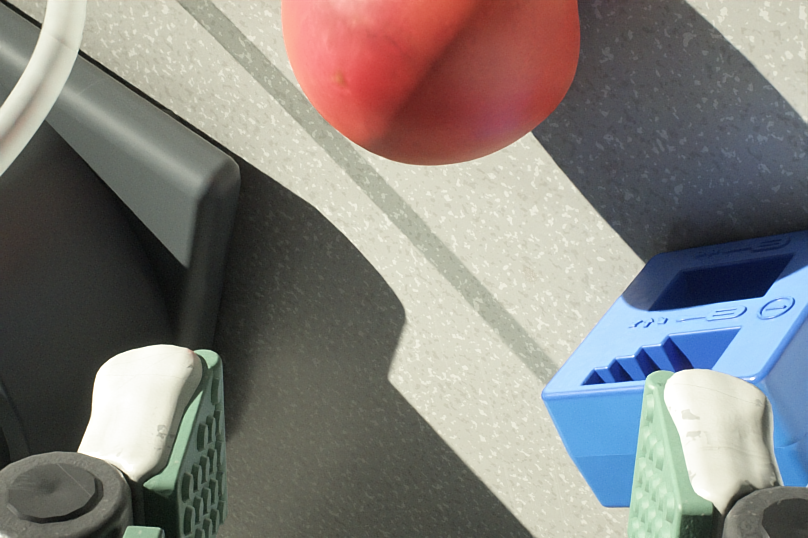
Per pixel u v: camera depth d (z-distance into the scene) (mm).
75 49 412
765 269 306
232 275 430
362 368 420
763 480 158
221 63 381
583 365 304
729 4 288
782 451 272
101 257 397
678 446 162
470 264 371
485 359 388
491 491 418
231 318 442
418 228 374
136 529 149
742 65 294
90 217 395
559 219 345
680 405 166
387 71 275
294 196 394
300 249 405
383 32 272
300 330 426
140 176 388
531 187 345
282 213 401
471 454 414
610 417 293
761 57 291
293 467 469
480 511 426
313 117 373
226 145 398
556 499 404
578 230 344
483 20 272
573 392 297
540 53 281
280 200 399
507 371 385
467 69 274
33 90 394
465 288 377
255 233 413
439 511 438
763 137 301
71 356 391
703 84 302
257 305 431
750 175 308
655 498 166
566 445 305
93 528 147
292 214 399
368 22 273
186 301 410
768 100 295
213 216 385
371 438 436
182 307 412
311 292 413
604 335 311
